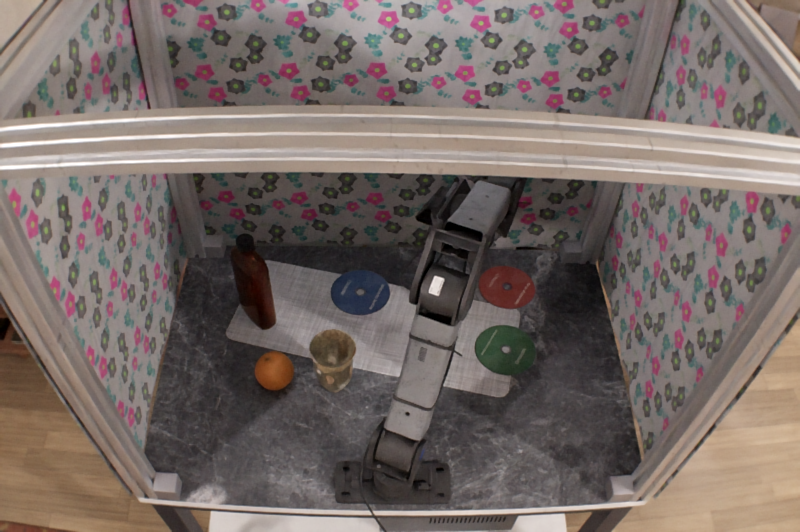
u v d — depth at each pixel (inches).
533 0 40.33
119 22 37.36
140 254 44.28
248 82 45.05
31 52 23.81
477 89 45.76
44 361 29.19
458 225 37.82
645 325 45.98
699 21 35.64
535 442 45.77
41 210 29.39
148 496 41.42
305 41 42.81
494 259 57.06
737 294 32.89
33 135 19.78
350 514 42.70
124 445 36.26
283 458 44.43
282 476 43.54
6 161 20.42
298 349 50.35
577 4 40.40
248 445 44.94
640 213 47.19
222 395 47.48
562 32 42.06
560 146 20.13
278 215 55.01
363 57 43.82
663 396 42.43
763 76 26.41
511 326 52.28
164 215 49.72
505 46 43.13
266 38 42.38
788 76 24.38
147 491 40.75
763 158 20.21
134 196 42.62
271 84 45.21
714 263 35.54
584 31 41.93
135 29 39.36
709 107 35.40
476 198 40.19
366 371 49.34
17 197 26.84
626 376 83.57
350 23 41.72
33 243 28.65
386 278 55.30
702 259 37.07
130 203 41.97
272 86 45.32
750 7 29.00
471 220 37.53
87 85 33.63
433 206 47.91
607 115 47.26
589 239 54.71
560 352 50.91
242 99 46.10
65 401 32.42
